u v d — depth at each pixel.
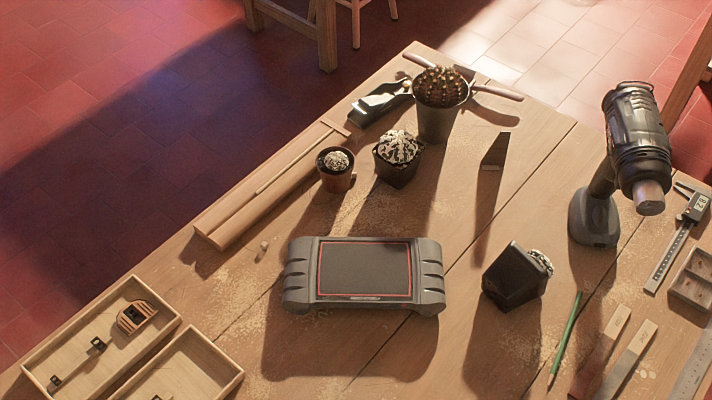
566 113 2.398
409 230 0.996
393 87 1.195
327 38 2.407
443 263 0.958
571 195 1.041
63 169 2.223
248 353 0.866
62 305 1.883
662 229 0.997
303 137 1.098
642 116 0.817
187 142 2.305
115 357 0.858
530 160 1.090
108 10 2.818
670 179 0.770
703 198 1.020
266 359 0.861
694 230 0.996
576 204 0.991
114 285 0.934
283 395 0.829
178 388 0.831
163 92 2.476
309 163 1.059
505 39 2.683
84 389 0.830
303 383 0.839
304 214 1.017
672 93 2.124
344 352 0.867
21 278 1.942
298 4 2.845
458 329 0.888
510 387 0.835
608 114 0.866
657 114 0.829
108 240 2.031
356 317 0.901
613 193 1.043
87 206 2.119
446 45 2.658
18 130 2.345
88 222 2.077
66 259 1.985
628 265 0.955
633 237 0.987
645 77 2.527
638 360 0.859
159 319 0.895
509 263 0.881
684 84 2.075
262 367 0.853
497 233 0.993
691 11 2.807
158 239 2.033
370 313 0.904
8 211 2.106
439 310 0.888
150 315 0.890
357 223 1.005
